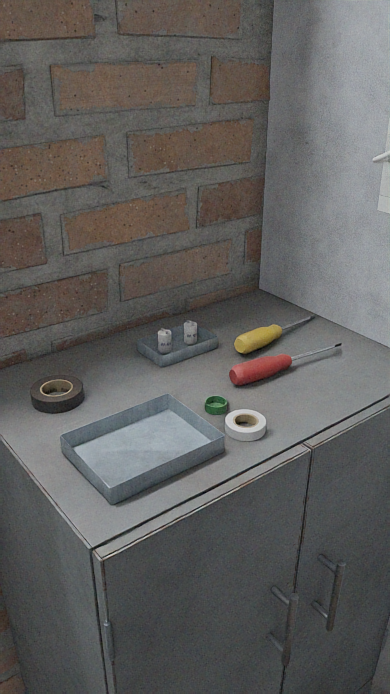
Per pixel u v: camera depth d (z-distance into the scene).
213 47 0.945
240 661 0.856
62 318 0.961
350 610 1.033
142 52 0.876
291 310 1.116
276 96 1.038
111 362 0.941
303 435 0.776
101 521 0.639
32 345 0.951
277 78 1.024
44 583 0.802
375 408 0.835
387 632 1.186
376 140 0.906
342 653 1.091
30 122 0.816
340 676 1.133
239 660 0.852
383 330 0.999
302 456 0.746
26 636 1.029
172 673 0.755
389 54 0.846
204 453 0.723
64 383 0.857
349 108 0.927
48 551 0.734
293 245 1.109
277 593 0.818
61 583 0.730
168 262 1.049
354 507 0.888
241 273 1.173
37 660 1.016
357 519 0.910
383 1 0.829
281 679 0.969
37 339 0.952
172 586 0.683
